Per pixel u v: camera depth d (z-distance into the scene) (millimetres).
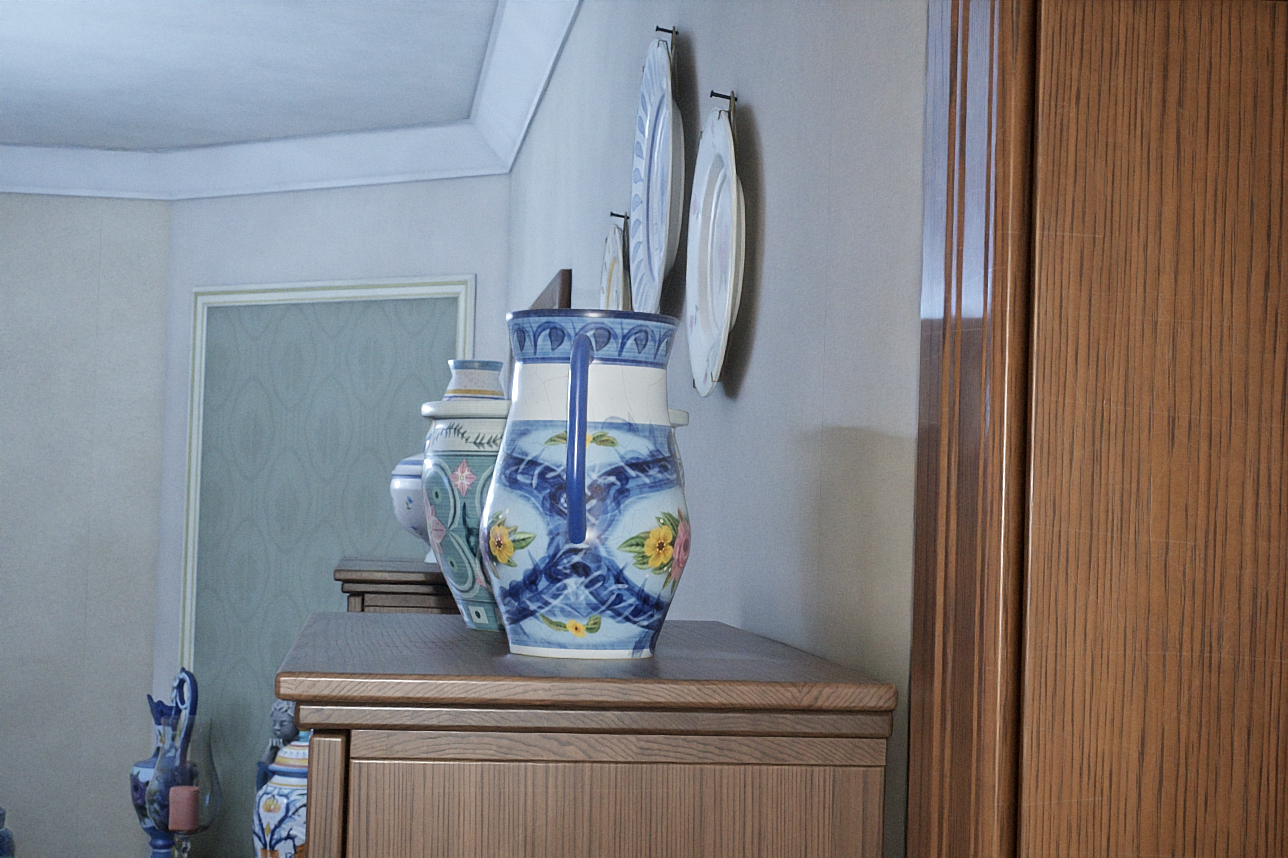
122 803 5516
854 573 1283
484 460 1417
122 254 5561
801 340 1470
